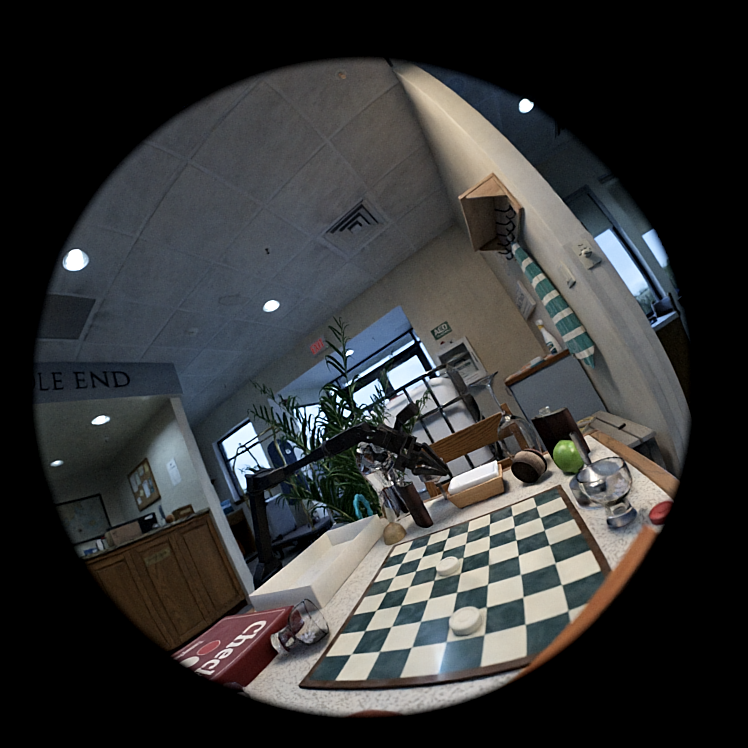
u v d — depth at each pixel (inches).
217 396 184.88
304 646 14.08
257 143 58.36
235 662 12.08
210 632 17.06
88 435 109.73
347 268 123.18
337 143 67.43
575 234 41.43
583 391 68.97
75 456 119.98
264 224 81.55
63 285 61.41
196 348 123.80
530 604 9.61
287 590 18.91
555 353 72.66
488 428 38.30
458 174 72.61
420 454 24.11
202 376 149.93
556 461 19.11
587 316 49.24
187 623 82.88
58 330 72.98
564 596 8.98
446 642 9.88
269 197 74.00
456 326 129.42
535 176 43.23
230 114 49.16
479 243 73.66
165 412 121.49
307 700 9.47
